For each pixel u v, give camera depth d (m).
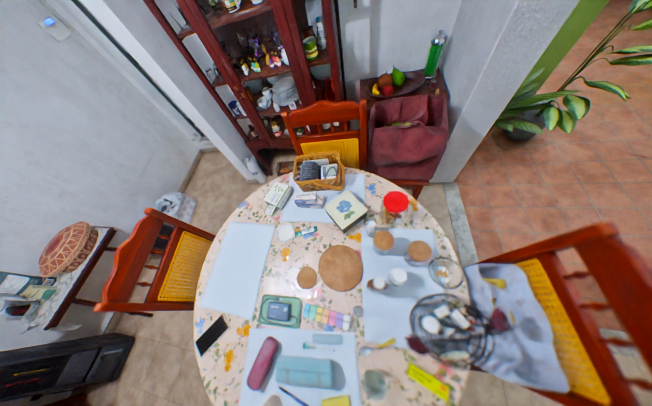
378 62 1.429
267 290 0.875
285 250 0.948
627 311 0.408
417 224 0.850
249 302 0.867
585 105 1.233
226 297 0.906
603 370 0.450
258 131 1.664
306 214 1.015
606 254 0.438
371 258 0.828
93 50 1.687
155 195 2.179
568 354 0.520
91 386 1.601
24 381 1.274
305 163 1.048
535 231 1.349
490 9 0.847
